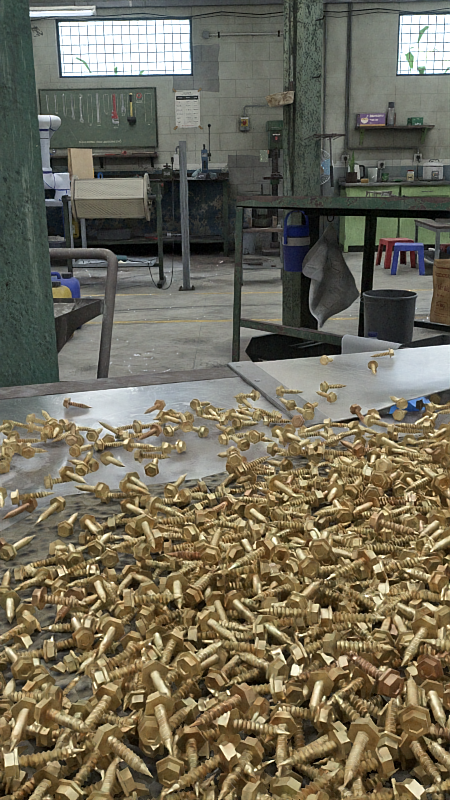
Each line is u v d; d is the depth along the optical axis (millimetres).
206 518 528
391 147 9573
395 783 271
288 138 4311
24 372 1525
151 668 329
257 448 689
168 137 9566
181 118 9500
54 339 1553
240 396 778
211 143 9583
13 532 537
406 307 4314
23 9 1377
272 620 390
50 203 8454
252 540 450
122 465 620
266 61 9313
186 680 352
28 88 1412
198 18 9133
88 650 394
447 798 282
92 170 9200
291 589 414
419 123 9346
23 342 1510
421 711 277
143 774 313
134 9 9159
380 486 518
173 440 712
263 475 622
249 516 518
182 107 9463
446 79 9359
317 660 361
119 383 896
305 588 412
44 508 574
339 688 337
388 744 294
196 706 334
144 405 821
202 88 9403
